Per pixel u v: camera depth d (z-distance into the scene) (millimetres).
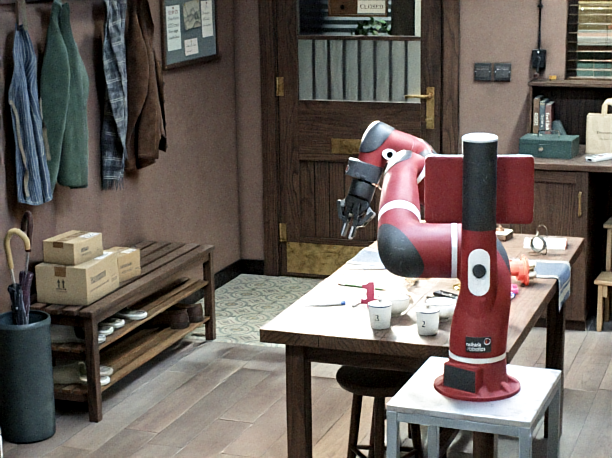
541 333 6085
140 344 5632
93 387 5020
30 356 4780
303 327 3707
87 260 5101
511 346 3505
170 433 4931
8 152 5001
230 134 7022
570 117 6444
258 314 6471
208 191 6793
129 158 5807
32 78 5005
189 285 5930
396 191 3283
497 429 2936
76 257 5034
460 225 3116
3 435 4885
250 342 6024
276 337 3689
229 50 6942
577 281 6018
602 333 6069
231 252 7132
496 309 3045
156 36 6124
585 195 5921
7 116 4980
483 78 6559
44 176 5063
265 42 6919
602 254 6522
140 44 5706
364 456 4248
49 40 5094
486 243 3014
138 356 5488
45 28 5199
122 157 5664
